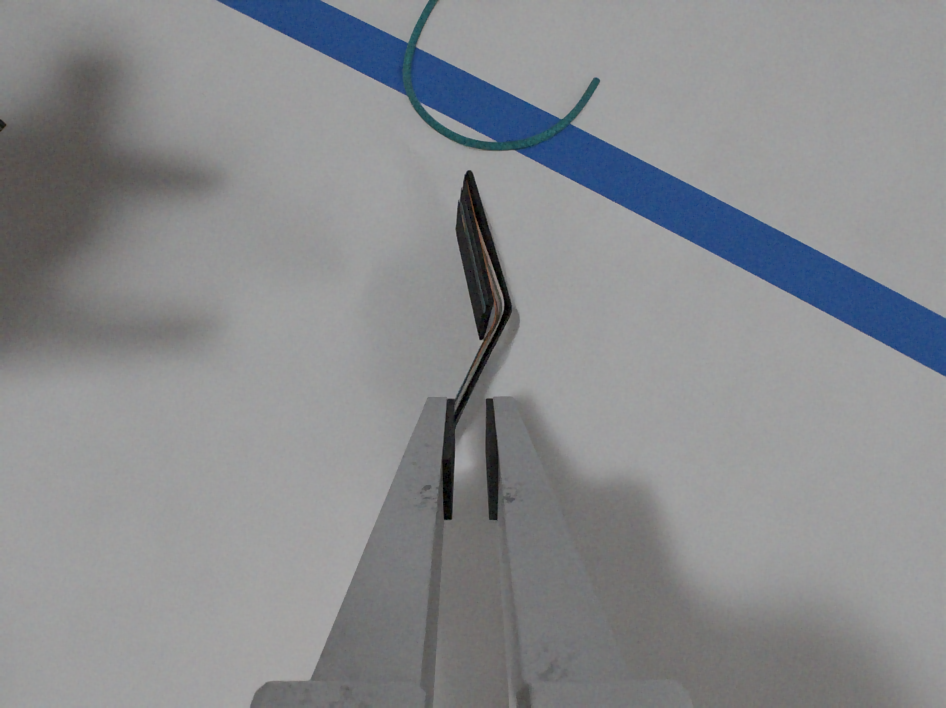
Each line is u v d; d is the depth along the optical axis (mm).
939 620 250
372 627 80
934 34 352
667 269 292
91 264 276
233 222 286
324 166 298
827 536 258
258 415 259
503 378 271
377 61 319
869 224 307
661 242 297
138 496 246
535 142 306
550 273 288
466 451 260
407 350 272
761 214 305
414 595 87
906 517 262
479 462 259
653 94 324
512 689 88
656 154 312
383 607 84
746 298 290
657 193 305
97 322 267
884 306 293
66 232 280
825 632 246
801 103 329
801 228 304
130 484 247
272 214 289
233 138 300
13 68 306
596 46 332
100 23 317
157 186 290
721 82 329
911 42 348
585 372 274
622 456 263
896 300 295
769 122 323
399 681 72
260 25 323
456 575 244
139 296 272
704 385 275
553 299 284
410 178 299
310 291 278
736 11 346
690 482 262
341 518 248
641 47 333
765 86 331
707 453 266
